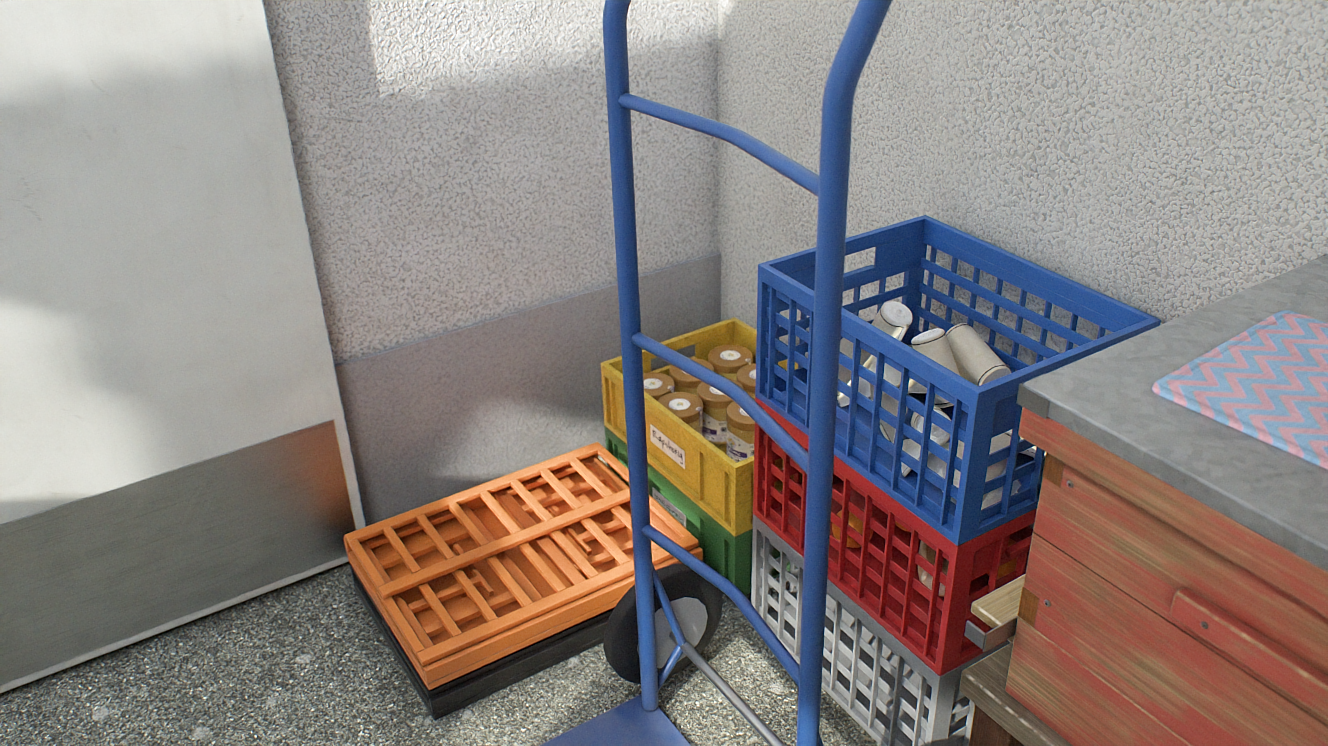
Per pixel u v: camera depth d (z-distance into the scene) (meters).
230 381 1.690
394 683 1.710
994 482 1.294
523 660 1.692
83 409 1.587
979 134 1.539
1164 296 1.363
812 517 1.087
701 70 2.003
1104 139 1.371
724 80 2.015
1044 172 1.463
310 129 1.666
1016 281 1.492
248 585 1.852
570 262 2.019
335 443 1.831
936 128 1.605
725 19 1.960
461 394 1.996
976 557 1.342
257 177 1.586
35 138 1.415
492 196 1.878
